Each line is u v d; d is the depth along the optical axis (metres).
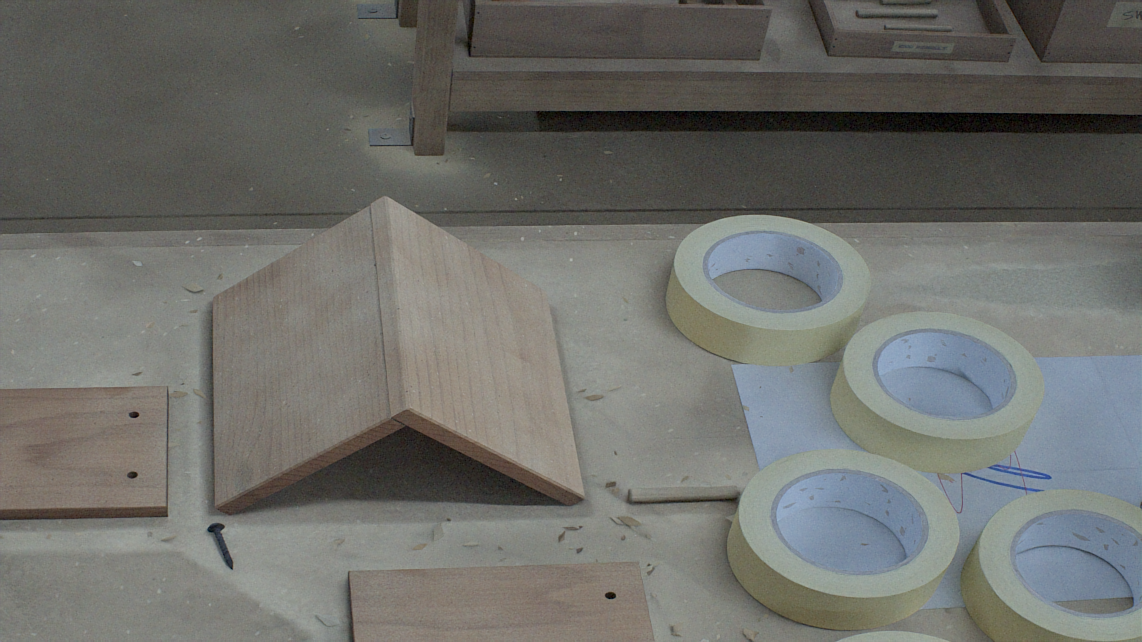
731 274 1.239
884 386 1.123
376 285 1.072
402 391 1.004
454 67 2.459
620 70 2.483
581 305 1.206
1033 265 1.271
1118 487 1.128
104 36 2.717
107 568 1.025
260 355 1.104
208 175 2.511
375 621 1.000
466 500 1.082
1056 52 2.569
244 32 2.749
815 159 2.639
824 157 2.644
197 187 2.491
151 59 2.686
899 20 2.616
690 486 1.094
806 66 2.525
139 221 2.434
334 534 1.056
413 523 1.066
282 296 1.123
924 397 1.170
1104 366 1.203
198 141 2.560
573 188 2.551
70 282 1.184
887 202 2.584
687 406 1.150
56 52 2.682
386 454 1.102
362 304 1.069
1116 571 1.079
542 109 2.527
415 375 1.018
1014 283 1.253
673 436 1.131
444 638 0.996
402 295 1.059
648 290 1.221
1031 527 1.055
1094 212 2.609
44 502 1.039
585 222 2.502
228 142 2.563
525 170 2.569
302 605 1.019
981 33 2.538
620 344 1.183
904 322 1.164
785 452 1.127
